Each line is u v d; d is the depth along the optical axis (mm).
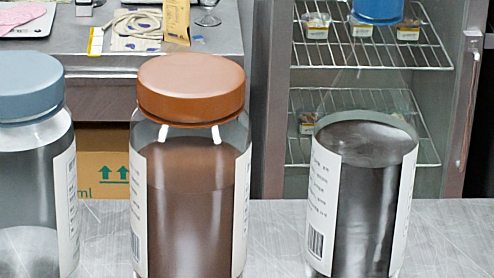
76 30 2840
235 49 2771
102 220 895
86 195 2971
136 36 2806
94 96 2785
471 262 862
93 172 2939
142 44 2773
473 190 3137
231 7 3007
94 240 870
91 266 840
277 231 892
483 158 3037
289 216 911
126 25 2873
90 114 2808
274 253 865
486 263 861
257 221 903
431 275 845
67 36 2806
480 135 3068
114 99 2792
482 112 3049
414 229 901
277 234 888
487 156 2998
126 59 2734
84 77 2721
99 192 2968
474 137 3130
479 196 3074
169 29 2761
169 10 2735
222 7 3005
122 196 2977
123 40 2791
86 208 910
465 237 892
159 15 2923
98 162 2925
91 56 2725
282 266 850
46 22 2834
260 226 897
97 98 2788
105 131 3008
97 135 2987
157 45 2771
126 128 3027
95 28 2847
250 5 3335
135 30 2847
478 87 3089
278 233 889
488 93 2990
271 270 845
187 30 2750
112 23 2886
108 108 2803
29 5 2912
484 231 901
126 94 2788
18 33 2769
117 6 2987
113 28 2838
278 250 868
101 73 2737
